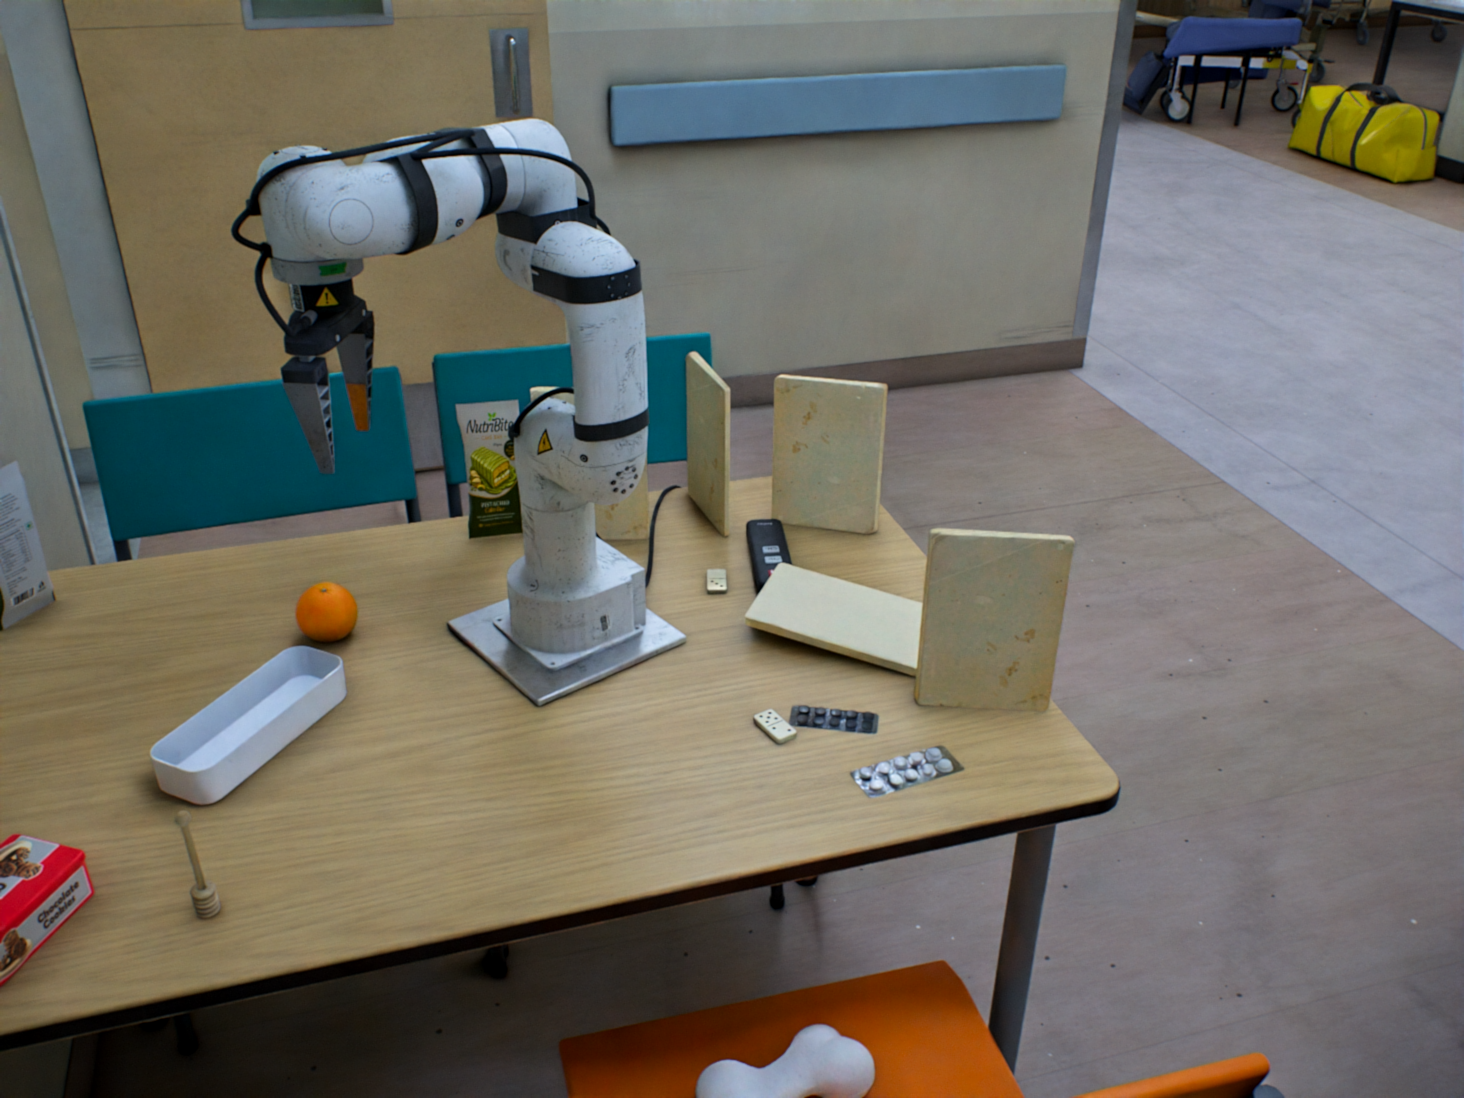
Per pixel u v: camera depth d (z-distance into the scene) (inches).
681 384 84.38
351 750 52.37
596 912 45.26
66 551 85.54
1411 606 117.50
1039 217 155.31
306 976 42.81
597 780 50.85
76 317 123.95
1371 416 154.36
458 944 44.09
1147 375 165.10
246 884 45.84
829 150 143.69
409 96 121.26
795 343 153.76
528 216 48.25
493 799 49.84
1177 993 78.90
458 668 57.39
